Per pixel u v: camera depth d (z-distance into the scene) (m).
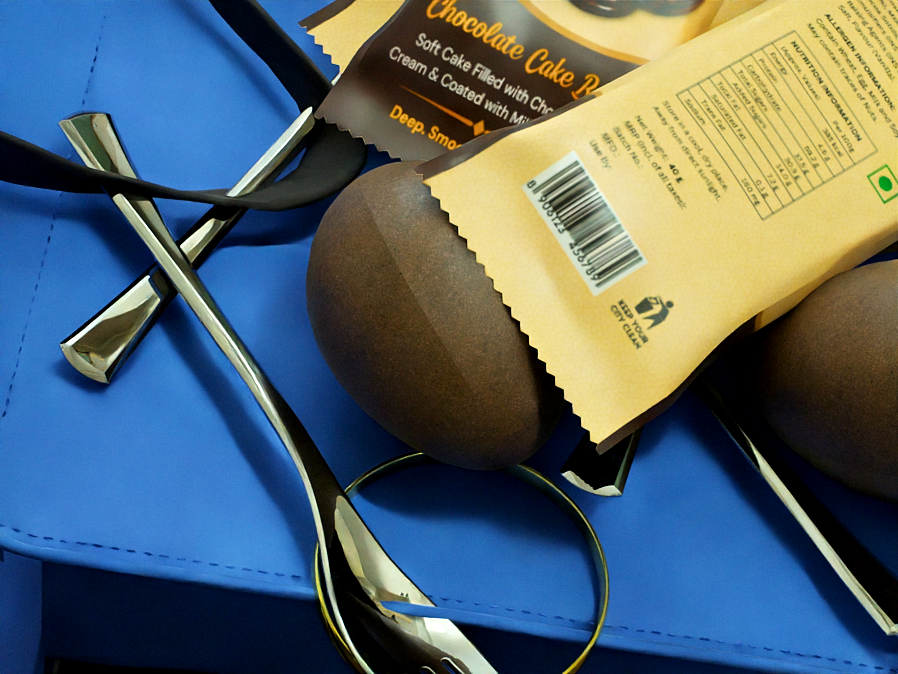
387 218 0.546
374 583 0.549
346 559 0.548
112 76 0.629
